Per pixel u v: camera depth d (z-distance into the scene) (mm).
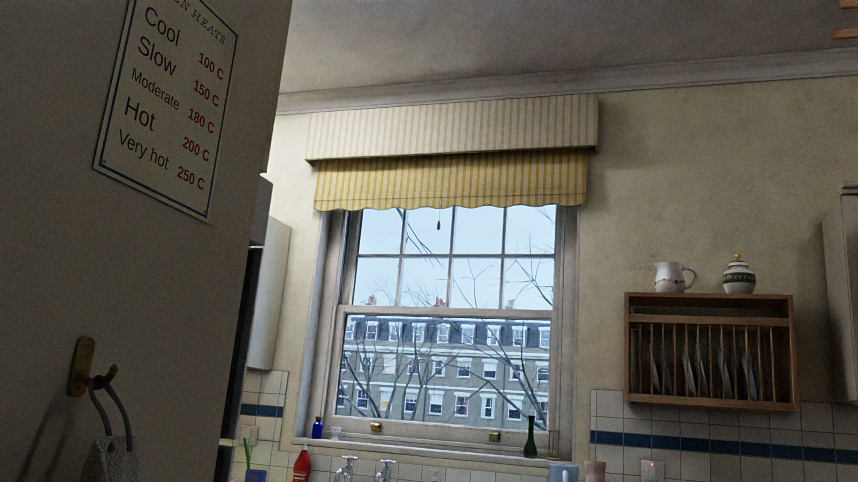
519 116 3177
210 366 897
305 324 3313
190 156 859
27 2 639
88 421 704
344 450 3083
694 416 2692
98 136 719
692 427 2684
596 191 3067
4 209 615
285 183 3572
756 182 2874
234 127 953
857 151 2790
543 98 3166
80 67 698
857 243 2404
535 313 3123
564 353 3012
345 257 3539
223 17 927
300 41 3123
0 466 609
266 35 1034
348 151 3400
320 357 3352
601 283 2949
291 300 3372
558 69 3192
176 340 834
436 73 3315
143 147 780
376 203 3341
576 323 2934
